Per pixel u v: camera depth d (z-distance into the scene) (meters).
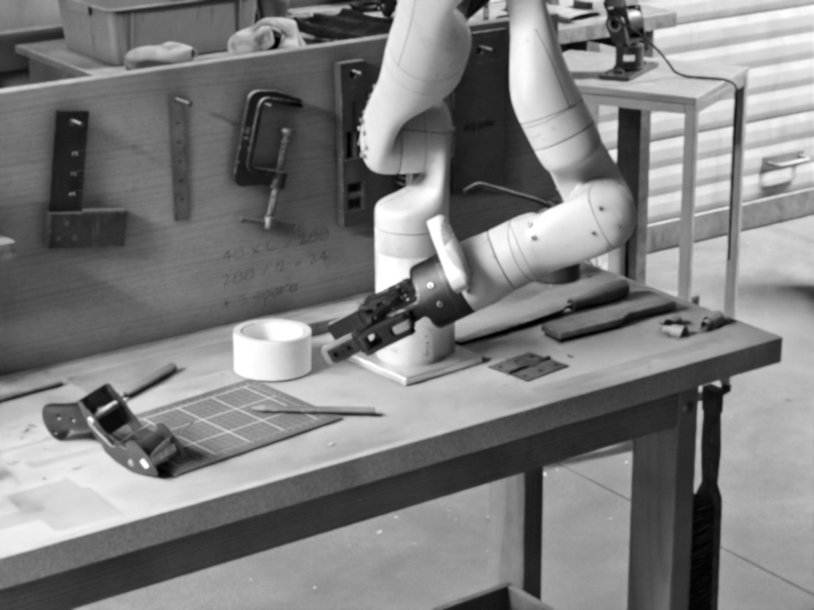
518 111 1.986
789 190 6.012
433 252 2.353
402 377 2.358
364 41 2.583
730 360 2.467
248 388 2.346
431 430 2.225
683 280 4.250
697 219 5.790
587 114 1.985
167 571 2.136
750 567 3.769
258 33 4.162
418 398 2.320
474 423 2.244
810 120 5.975
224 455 2.152
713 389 2.631
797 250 5.738
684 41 5.590
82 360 2.453
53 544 1.953
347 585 3.713
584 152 1.978
